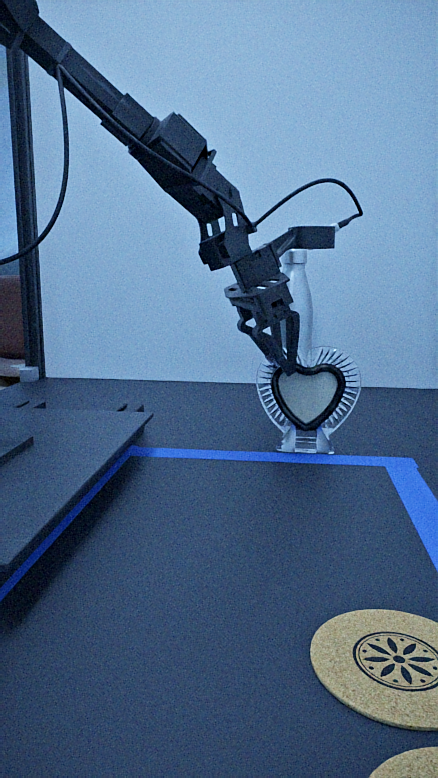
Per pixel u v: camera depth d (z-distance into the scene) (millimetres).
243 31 1024
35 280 1134
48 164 1111
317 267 1090
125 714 292
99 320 1160
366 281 1084
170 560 447
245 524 512
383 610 379
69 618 372
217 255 634
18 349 3287
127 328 1157
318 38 1012
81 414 704
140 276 1133
